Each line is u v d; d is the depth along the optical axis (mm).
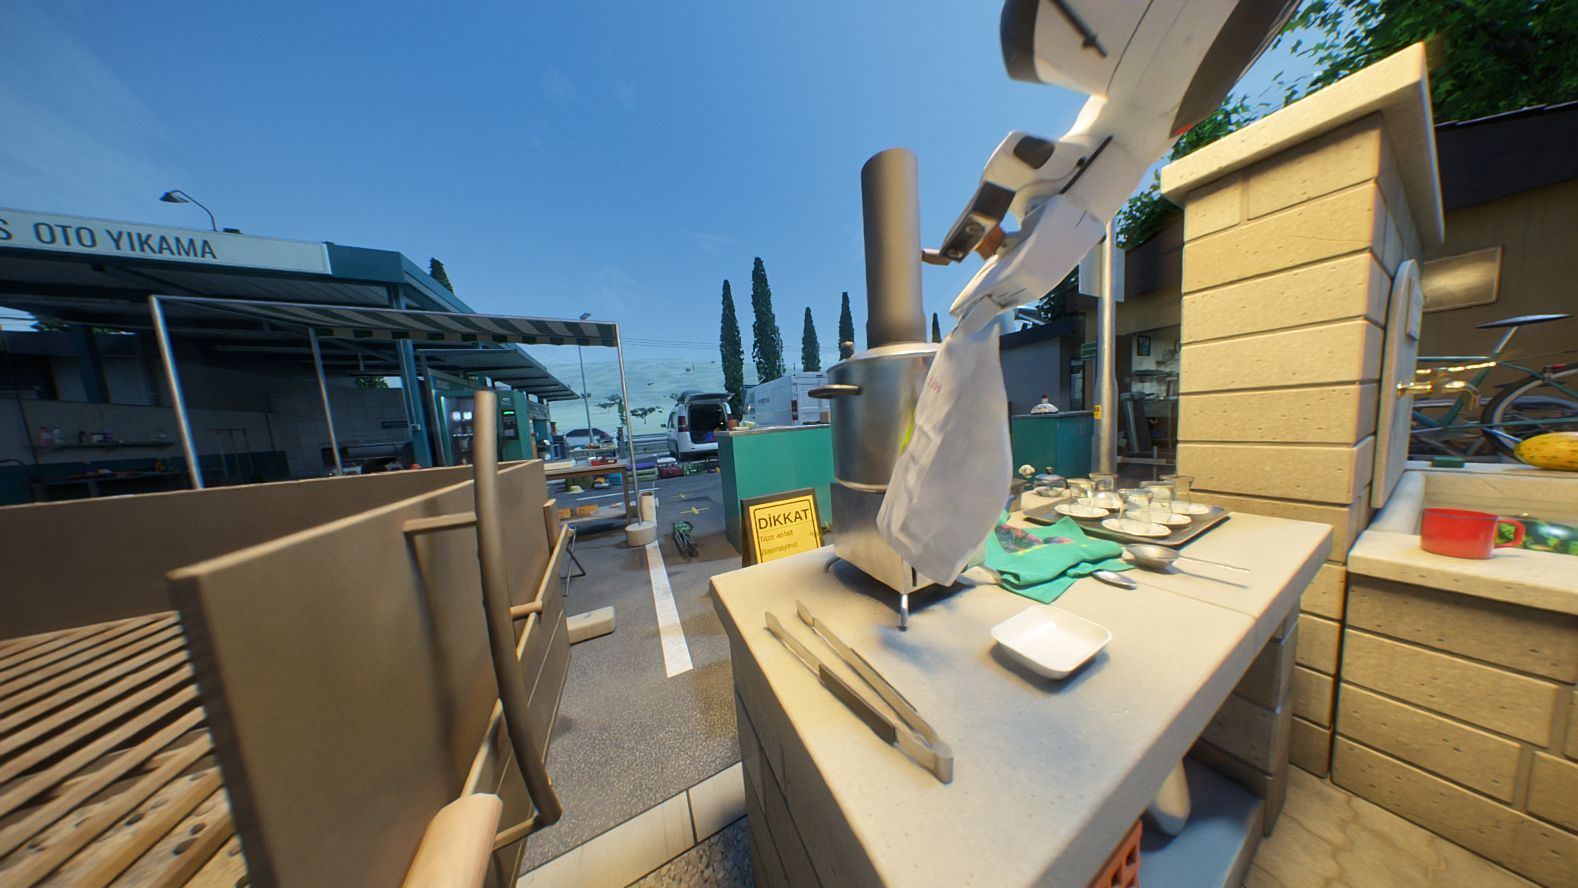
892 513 433
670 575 2390
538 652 330
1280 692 738
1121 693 363
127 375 6087
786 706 378
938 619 515
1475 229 3333
